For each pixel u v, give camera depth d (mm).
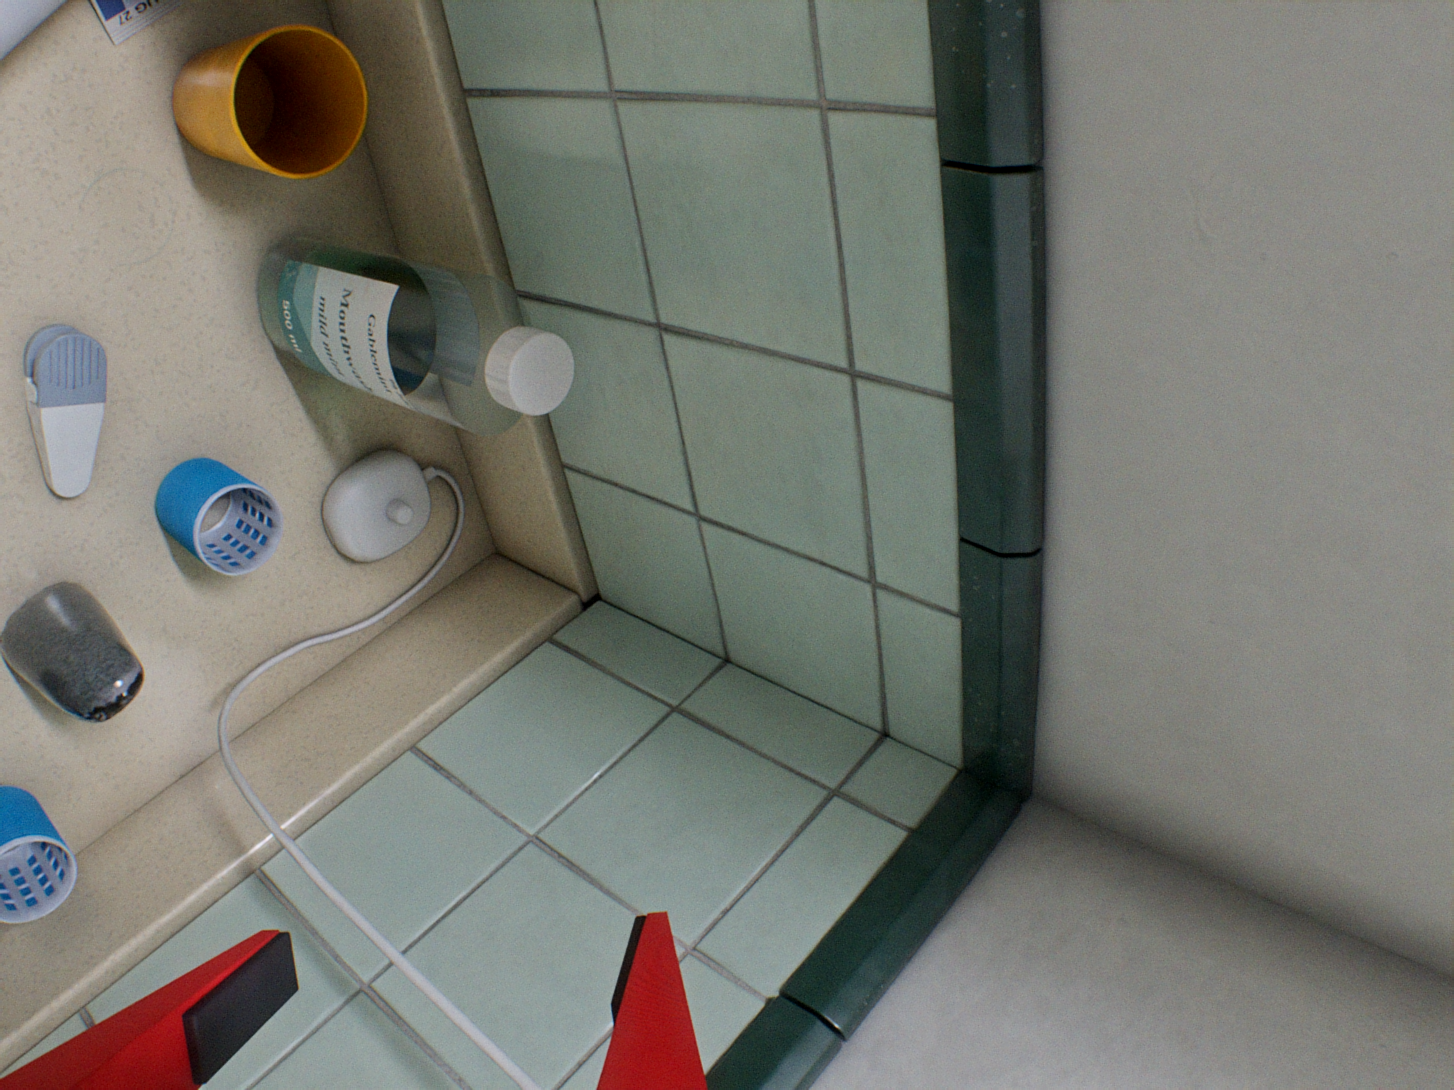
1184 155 299
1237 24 268
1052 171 332
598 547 641
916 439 423
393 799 550
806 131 376
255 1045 430
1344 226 278
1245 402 329
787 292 426
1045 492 405
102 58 434
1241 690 390
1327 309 294
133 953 471
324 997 449
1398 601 326
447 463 664
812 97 366
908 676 507
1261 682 381
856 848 487
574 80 439
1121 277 336
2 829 447
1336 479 320
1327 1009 388
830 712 564
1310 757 383
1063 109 317
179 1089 120
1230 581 368
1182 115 293
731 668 604
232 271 516
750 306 444
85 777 519
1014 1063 396
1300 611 354
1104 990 415
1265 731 391
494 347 422
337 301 474
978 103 319
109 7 426
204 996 129
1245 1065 376
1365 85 255
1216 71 279
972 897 465
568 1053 416
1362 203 272
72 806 516
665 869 492
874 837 491
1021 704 463
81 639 438
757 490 508
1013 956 437
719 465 517
